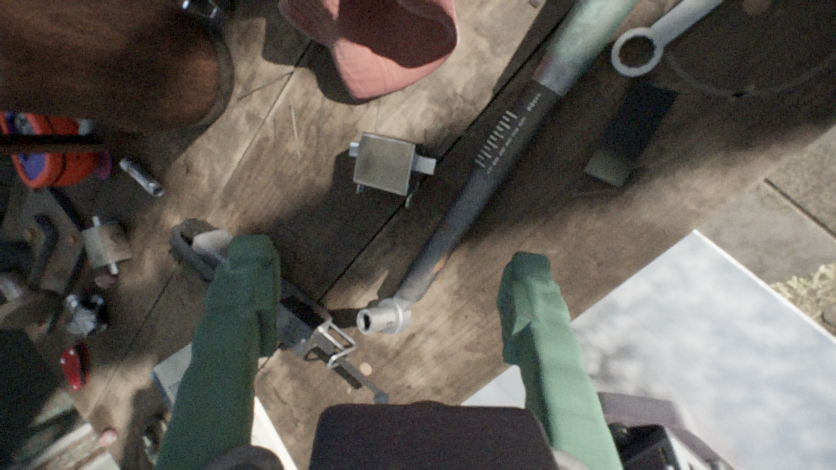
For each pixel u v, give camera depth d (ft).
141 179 1.438
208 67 1.124
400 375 1.179
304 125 1.175
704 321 1.366
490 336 1.042
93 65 0.874
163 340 1.636
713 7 0.737
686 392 1.425
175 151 1.416
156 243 1.548
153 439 1.790
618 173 0.839
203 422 0.264
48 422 5.055
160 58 0.984
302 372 1.341
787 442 1.326
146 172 1.462
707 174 0.795
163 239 1.527
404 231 1.095
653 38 0.772
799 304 2.977
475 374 1.078
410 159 0.951
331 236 1.201
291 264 1.284
